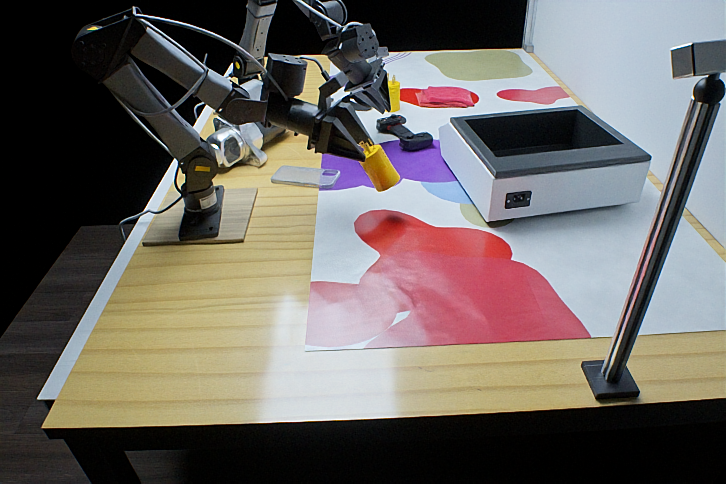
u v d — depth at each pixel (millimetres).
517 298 861
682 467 1178
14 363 1938
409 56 1958
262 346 791
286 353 779
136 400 714
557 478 1523
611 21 1348
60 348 1998
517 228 1024
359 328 816
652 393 699
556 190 1004
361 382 732
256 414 692
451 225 1039
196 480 1549
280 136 1406
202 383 736
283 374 747
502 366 747
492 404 695
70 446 720
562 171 984
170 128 938
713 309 825
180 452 1626
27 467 1585
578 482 1510
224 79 957
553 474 1534
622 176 1015
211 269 947
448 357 764
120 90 875
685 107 1055
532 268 923
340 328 817
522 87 1662
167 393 723
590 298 855
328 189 1166
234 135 1225
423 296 872
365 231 1030
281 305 865
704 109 482
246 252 986
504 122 1177
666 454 1246
